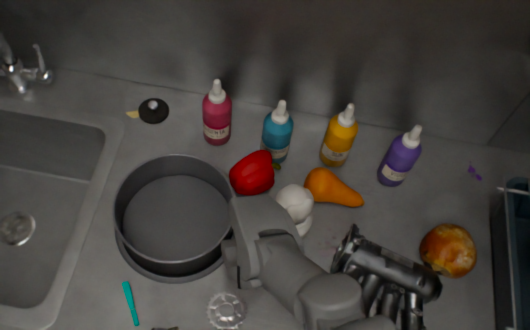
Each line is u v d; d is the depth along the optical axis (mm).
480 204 1045
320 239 980
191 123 1083
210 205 984
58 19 994
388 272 889
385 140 1102
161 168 977
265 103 1114
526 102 981
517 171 1091
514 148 1107
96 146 1123
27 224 1199
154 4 921
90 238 944
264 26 924
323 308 542
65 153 1170
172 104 1103
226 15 916
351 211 1014
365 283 892
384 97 1034
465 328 920
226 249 751
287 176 1040
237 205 717
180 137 1064
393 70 966
